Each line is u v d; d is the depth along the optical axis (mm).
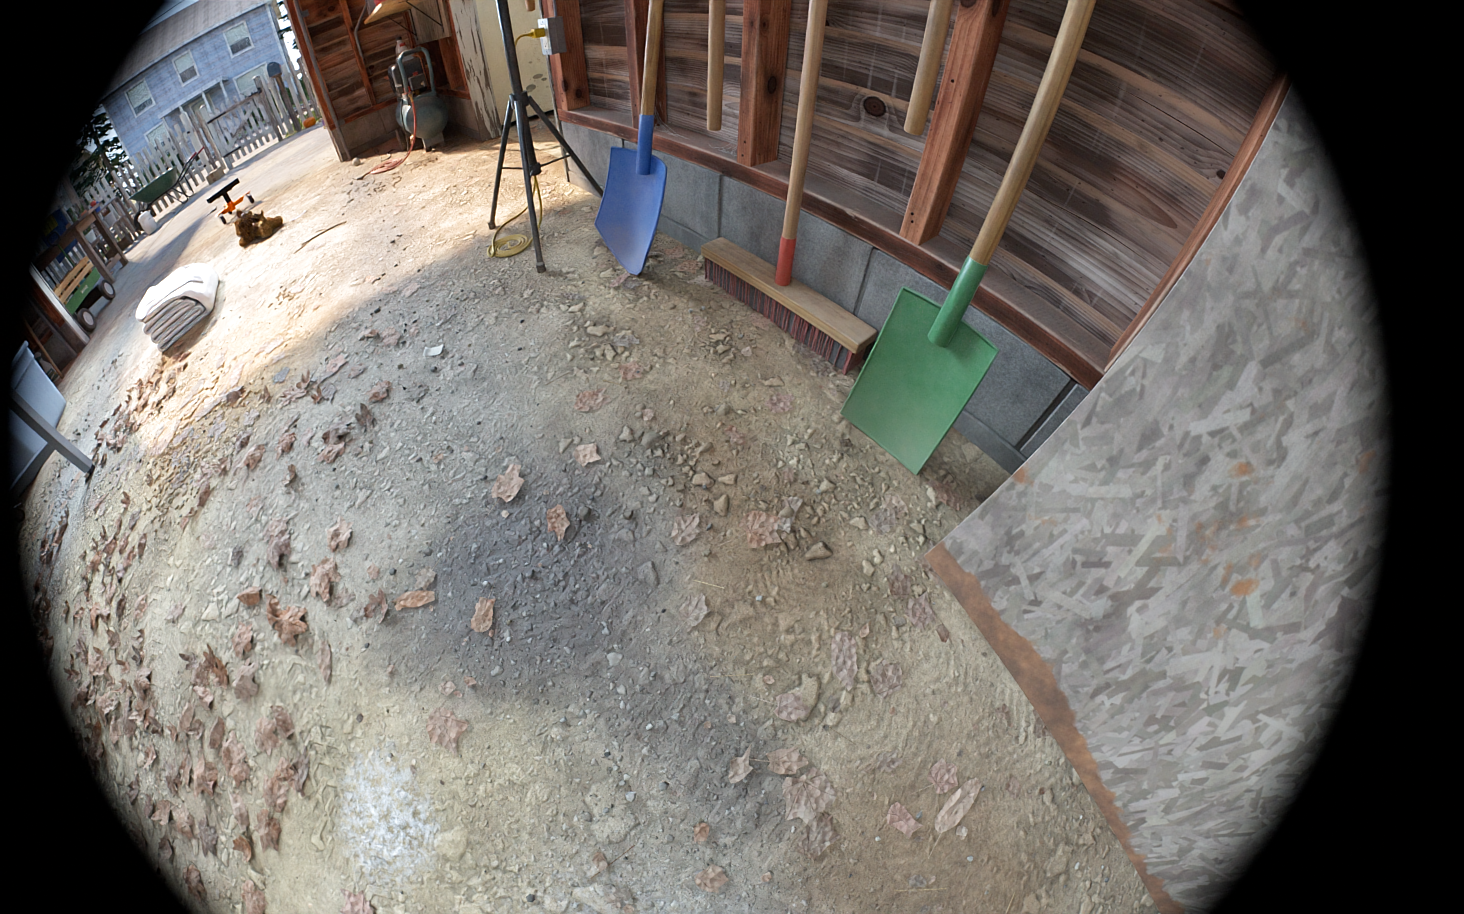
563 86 1130
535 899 367
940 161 536
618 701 537
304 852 337
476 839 407
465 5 1352
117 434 792
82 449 748
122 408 868
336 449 757
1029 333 575
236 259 1454
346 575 612
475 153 1822
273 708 451
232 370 936
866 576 637
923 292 702
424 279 1123
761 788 469
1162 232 380
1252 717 215
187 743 376
